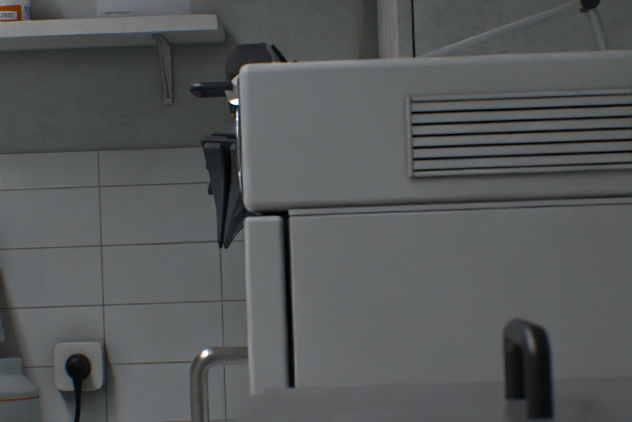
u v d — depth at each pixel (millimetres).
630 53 1349
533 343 768
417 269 1346
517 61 1349
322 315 1346
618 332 1343
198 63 3052
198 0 3055
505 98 1346
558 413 786
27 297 3039
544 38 2124
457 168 1347
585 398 857
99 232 3040
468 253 1346
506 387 867
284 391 967
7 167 3045
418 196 1347
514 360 864
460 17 2126
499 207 1349
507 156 1347
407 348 1345
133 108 3052
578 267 1344
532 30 2124
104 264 3039
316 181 1349
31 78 3055
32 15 3058
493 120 1347
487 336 1344
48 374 3036
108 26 2864
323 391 958
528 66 1349
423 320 1345
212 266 3037
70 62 3055
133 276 3038
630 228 1345
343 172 1348
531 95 1345
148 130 3051
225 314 3034
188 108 3051
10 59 3057
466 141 1345
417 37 2126
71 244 3041
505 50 2124
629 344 1343
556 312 1344
